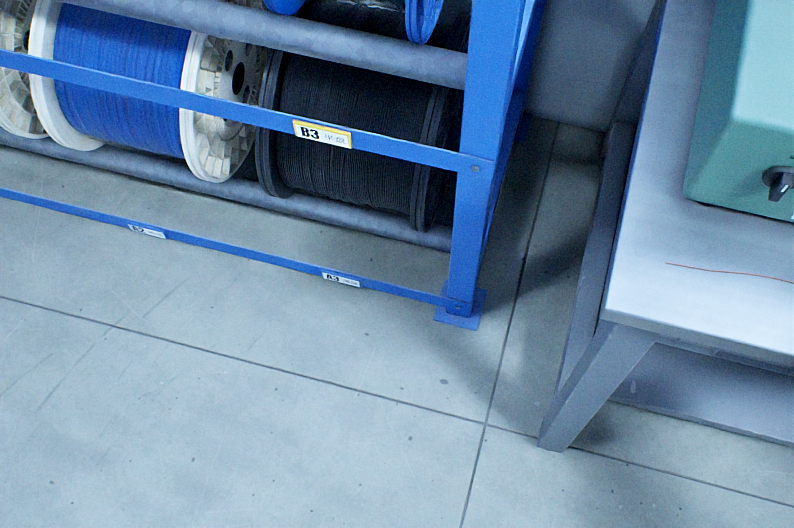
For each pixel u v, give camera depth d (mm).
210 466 1652
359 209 1683
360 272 1795
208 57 1471
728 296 859
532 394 1693
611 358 1070
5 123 1601
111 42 1477
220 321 1760
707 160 809
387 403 1691
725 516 1602
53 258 1819
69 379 1721
